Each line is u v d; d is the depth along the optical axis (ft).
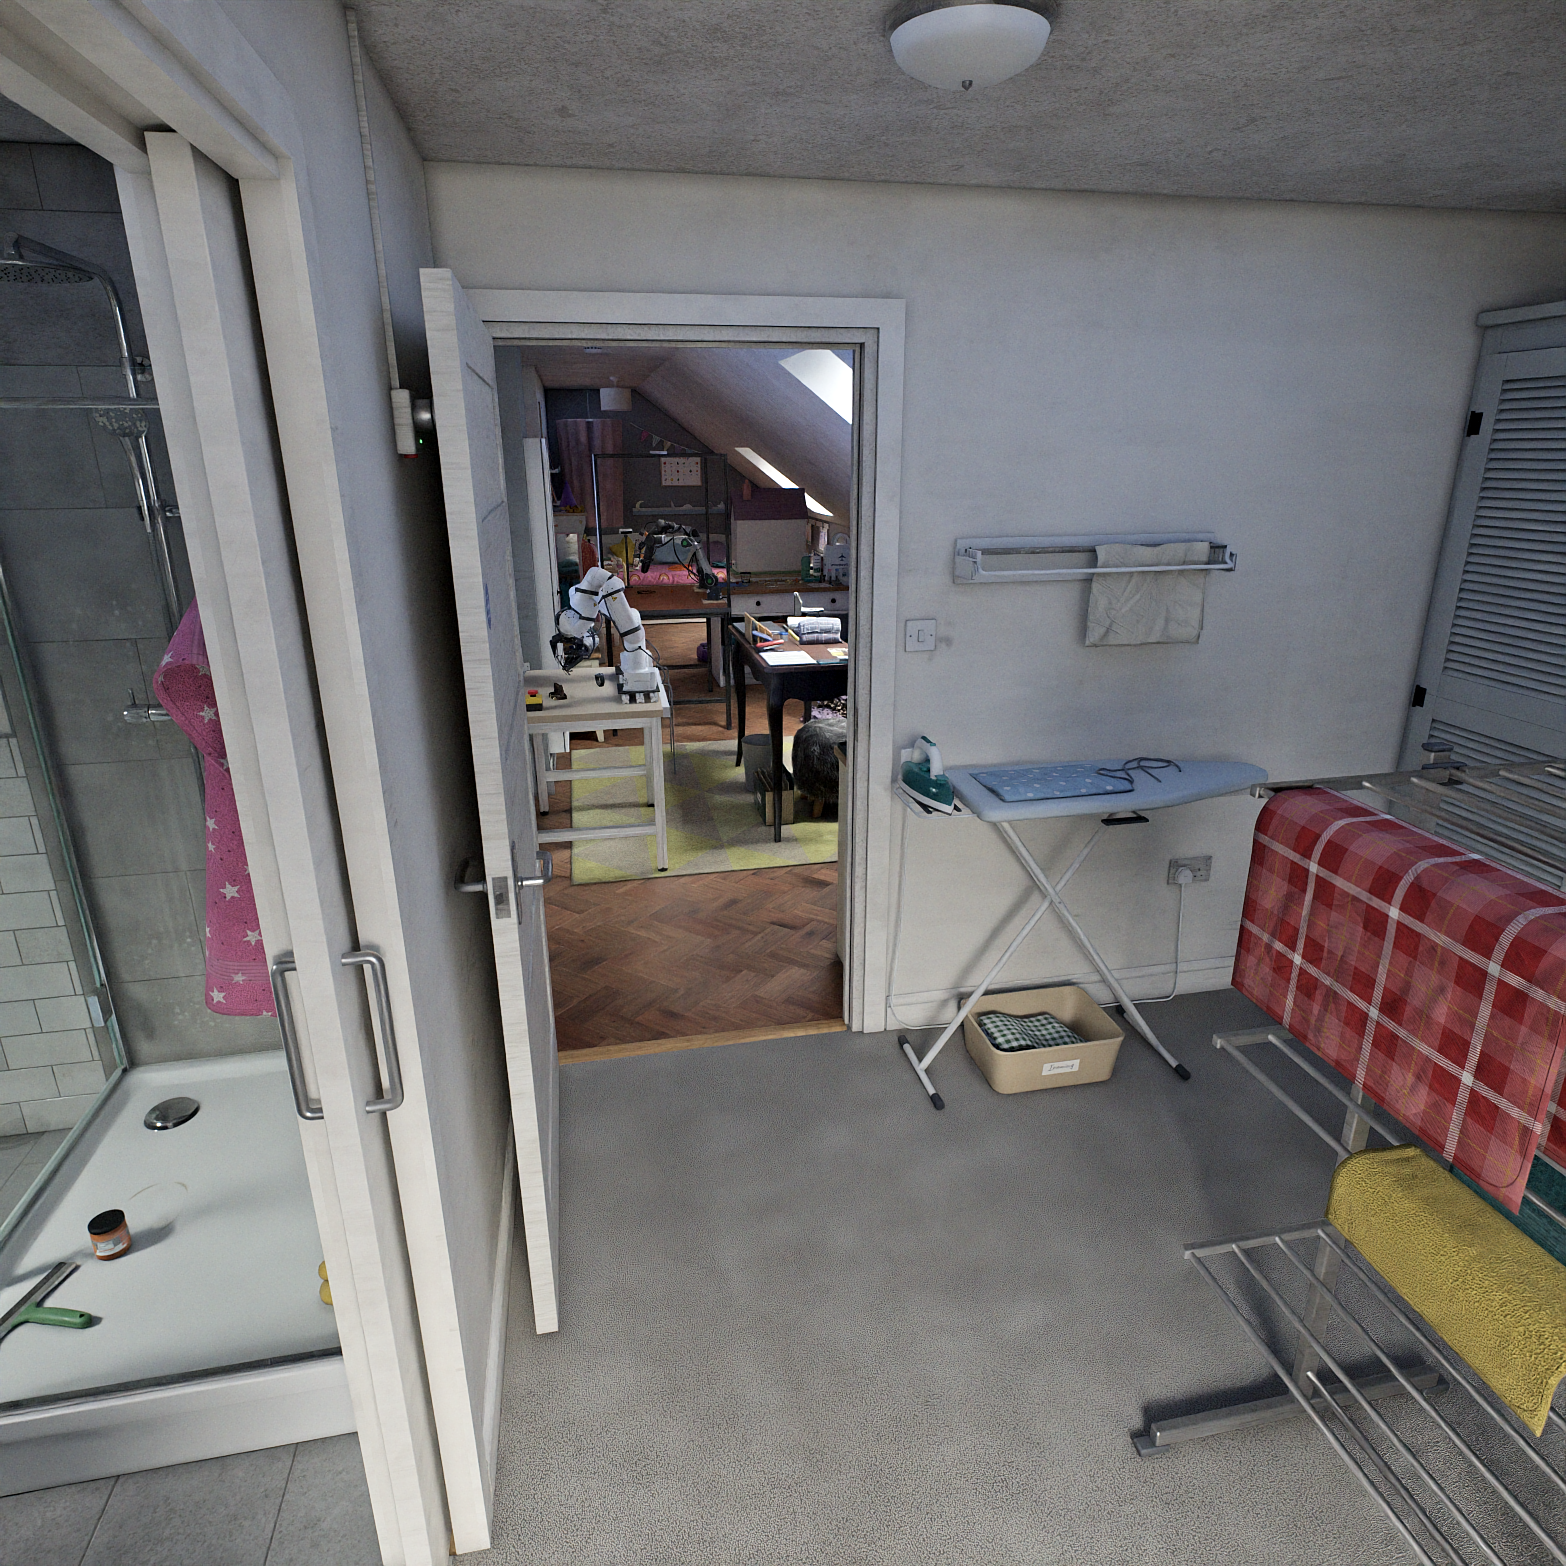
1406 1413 6.144
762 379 17.522
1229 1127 8.730
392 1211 4.619
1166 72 5.524
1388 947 3.704
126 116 2.889
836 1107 9.028
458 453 4.917
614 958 11.696
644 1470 5.830
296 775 3.621
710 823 15.830
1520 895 3.338
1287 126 6.474
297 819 3.670
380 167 5.308
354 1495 5.701
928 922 9.970
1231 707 9.905
